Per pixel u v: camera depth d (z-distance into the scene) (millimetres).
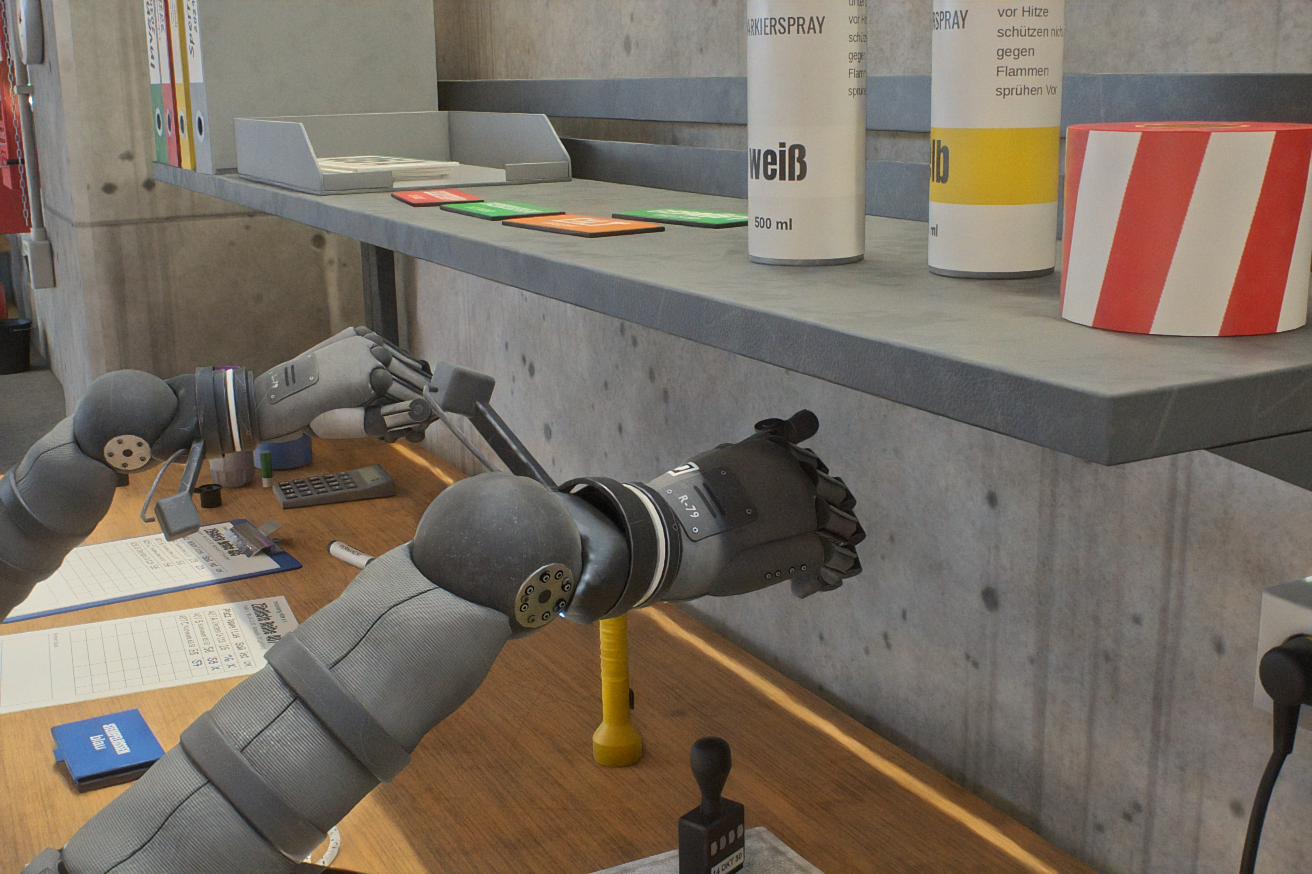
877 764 1208
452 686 617
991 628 1145
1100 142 597
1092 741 1059
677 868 1048
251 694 603
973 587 1158
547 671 1411
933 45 761
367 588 618
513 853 1081
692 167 1324
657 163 1382
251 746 588
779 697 1342
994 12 727
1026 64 733
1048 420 519
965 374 556
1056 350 568
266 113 1753
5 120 6565
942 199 765
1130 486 995
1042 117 743
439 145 1781
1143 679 1006
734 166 1260
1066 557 1060
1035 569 1091
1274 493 890
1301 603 821
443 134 1780
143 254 2290
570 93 1558
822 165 809
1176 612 972
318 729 593
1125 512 1002
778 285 752
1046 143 748
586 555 656
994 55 732
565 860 1070
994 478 1119
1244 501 911
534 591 625
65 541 1060
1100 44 968
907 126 1065
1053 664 1086
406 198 1286
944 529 1182
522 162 1597
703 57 1422
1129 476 995
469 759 1232
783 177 813
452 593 622
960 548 1167
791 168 811
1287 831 912
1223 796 955
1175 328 591
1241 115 805
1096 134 599
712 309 719
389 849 1090
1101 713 1047
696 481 726
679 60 1464
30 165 2584
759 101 815
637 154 1415
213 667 1431
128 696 1369
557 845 1091
